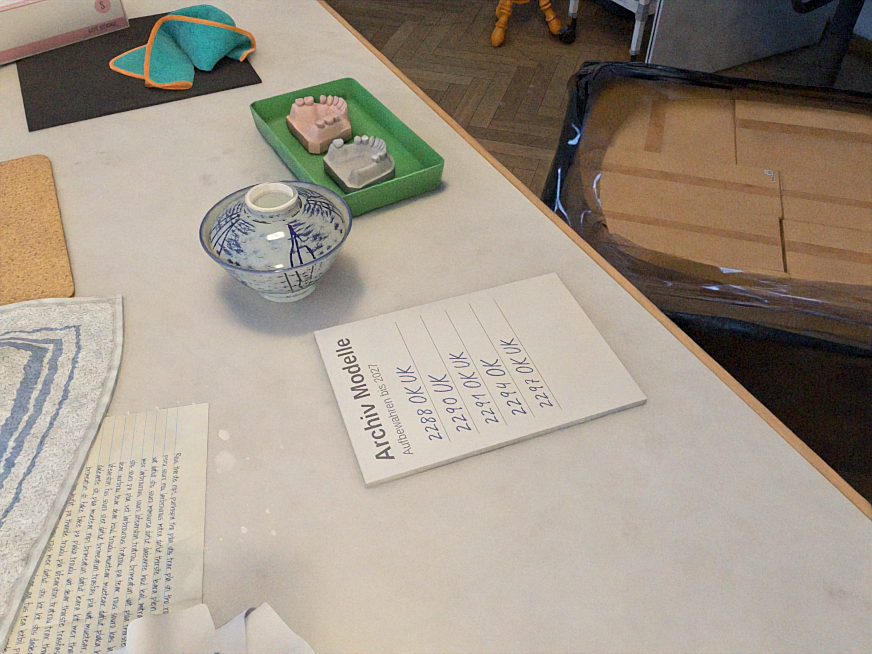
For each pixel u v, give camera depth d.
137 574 0.434
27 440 0.498
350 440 0.501
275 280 0.549
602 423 0.515
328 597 0.425
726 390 0.536
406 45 2.940
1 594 0.421
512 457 0.494
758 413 0.522
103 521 0.459
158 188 0.720
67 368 0.544
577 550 0.446
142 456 0.494
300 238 0.549
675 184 1.356
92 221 0.681
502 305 0.592
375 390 0.528
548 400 0.522
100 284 0.619
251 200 0.562
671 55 2.590
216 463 0.491
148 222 0.680
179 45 0.903
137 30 0.974
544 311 0.587
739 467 0.488
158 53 0.865
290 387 0.538
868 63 2.828
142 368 0.551
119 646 0.404
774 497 0.472
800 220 1.283
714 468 0.488
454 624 0.414
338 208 0.603
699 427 0.512
